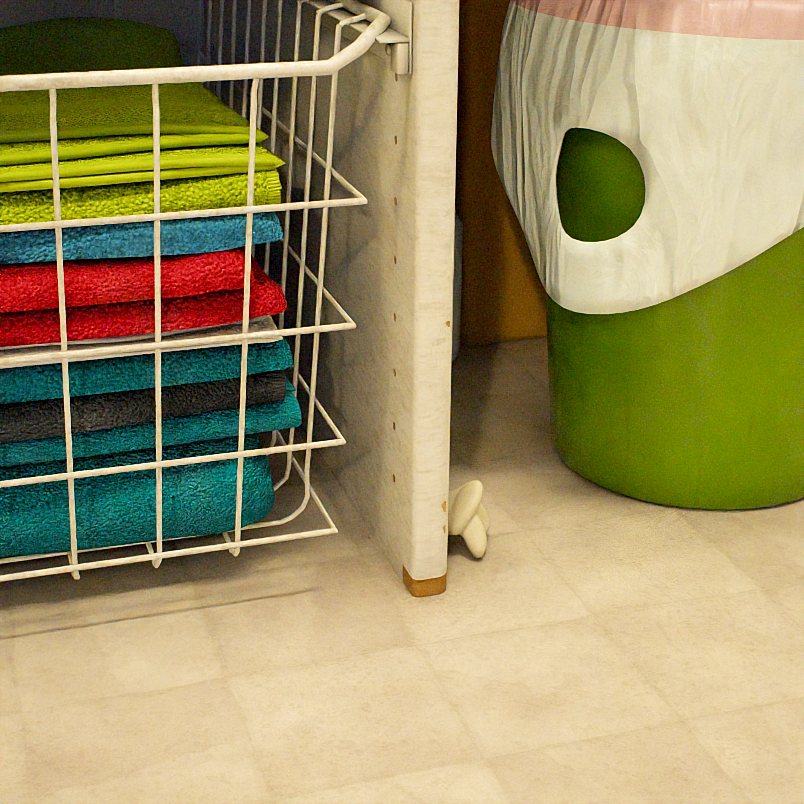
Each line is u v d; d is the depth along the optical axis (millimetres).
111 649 766
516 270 1168
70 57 919
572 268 843
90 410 751
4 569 843
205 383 772
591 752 688
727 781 669
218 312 740
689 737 700
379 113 772
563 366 941
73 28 953
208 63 1064
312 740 695
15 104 791
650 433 901
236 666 753
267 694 730
